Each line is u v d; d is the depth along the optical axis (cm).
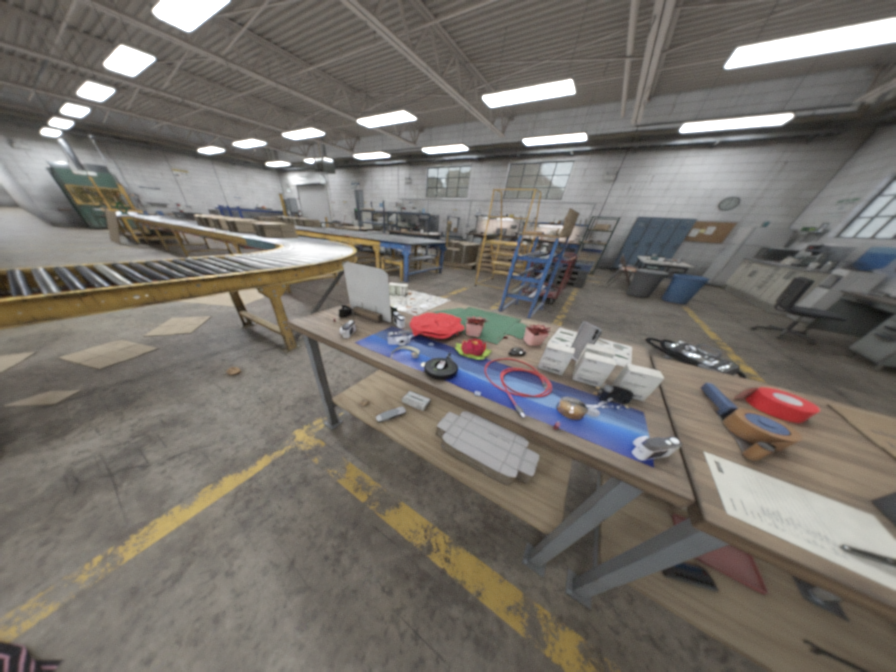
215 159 1164.3
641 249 682.9
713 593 70.4
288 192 1450.4
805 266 409.5
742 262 563.5
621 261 518.0
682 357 216.9
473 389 65.9
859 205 421.9
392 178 1043.3
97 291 117.8
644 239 670.0
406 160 936.3
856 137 472.6
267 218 676.5
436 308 124.6
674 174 617.2
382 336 91.6
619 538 81.6
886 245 352.1
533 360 82.4
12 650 65.0
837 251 386.4
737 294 538.7
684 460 53.7
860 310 302.5
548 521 85.0
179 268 161.8
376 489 109.3
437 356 80.8
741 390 79.6
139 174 1024.9
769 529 41.6
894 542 40.9
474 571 85.7
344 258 252.9
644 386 63.8
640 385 64.1
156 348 201.4
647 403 65.2
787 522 42.8
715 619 65.7
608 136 625.0
